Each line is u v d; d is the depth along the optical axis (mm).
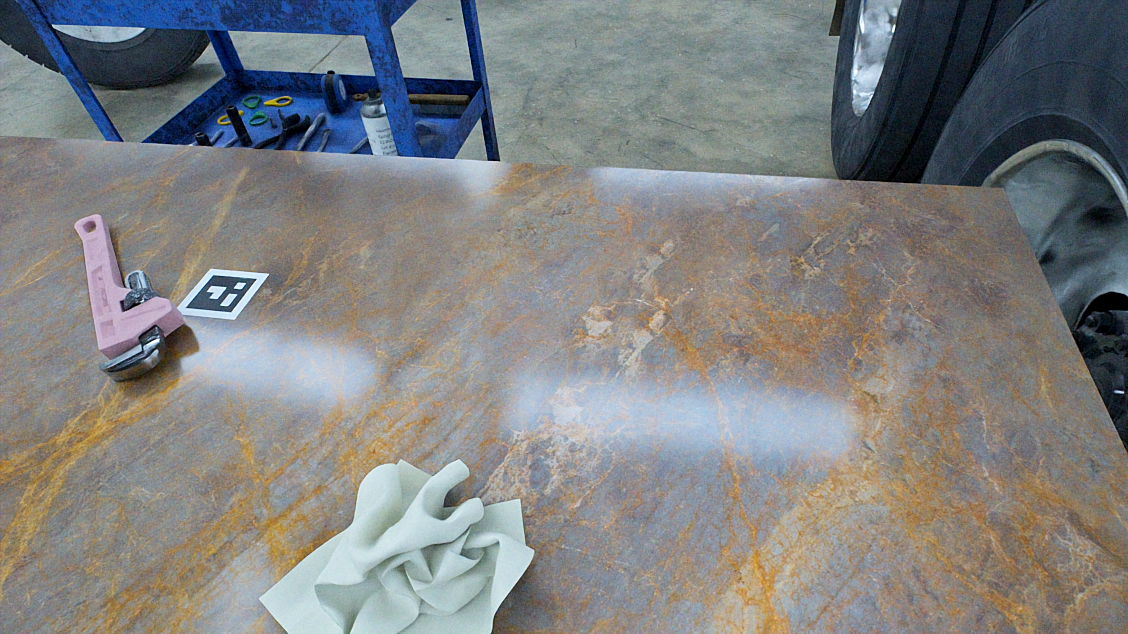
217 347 569
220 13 1145
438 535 371
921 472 452
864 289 581
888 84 1430
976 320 549
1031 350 523
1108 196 810
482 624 393
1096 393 491
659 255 627
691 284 596
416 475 456
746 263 613
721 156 2323
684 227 655
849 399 498
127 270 649
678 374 523
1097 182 786
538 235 657
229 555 434
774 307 571
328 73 1651
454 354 550
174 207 723
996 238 621
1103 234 905
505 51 3028
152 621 406
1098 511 426
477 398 516
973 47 1304
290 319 589
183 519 454
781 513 436
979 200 663
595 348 547
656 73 2799
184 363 557
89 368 559
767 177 709
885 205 665
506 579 375
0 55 3281
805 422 486
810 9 3201
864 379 511
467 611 400
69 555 439
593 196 700
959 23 1287
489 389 522
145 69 2855
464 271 624
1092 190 813
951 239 623
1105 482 441
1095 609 384
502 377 530
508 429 494
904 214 653
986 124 881
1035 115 760
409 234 669
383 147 1337
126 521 455
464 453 481
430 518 372
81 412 525
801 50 2888
